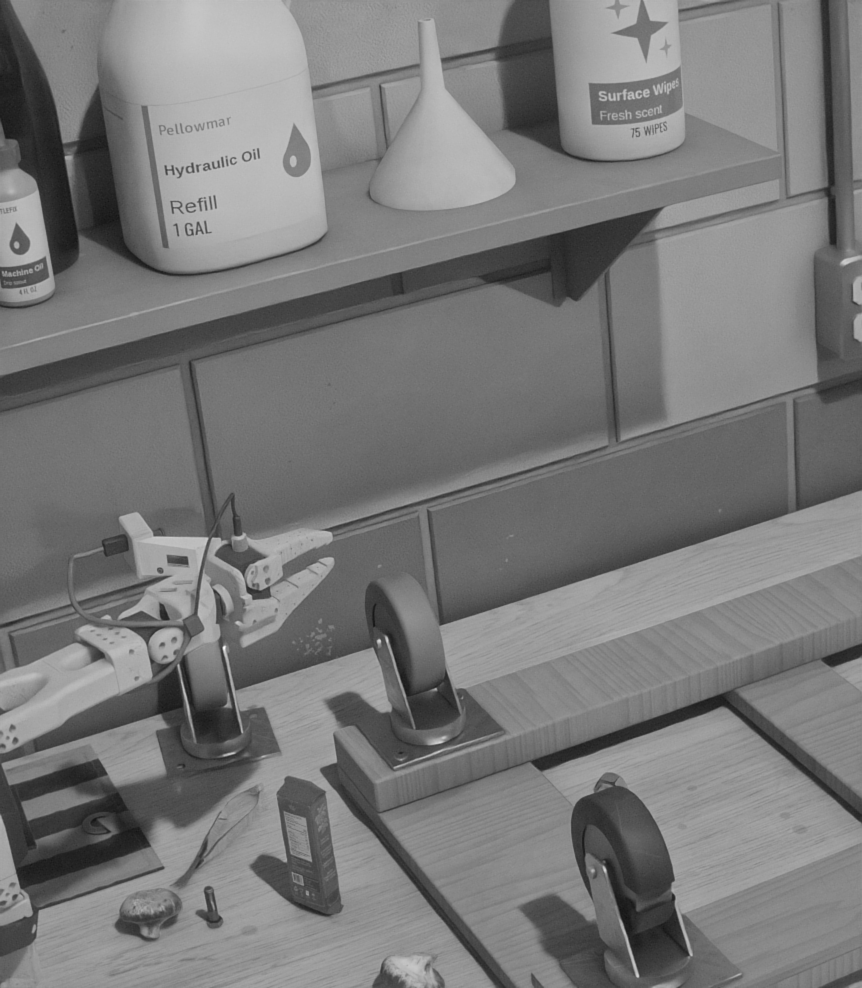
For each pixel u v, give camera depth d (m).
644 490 2.072
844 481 2.177
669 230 1.979
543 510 2.030
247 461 1.874
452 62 1.821
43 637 1.852
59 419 1.783
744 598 1.887
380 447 1.927
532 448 1.997
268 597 1.510
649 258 1.975
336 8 1.752
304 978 1.559
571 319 1.962
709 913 1.491
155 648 1.444
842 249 2.040
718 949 1.447
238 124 1.554
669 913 1.407
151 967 1.587
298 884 1.624
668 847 1.661
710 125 1.813
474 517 1.999
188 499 1.864
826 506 2.151
